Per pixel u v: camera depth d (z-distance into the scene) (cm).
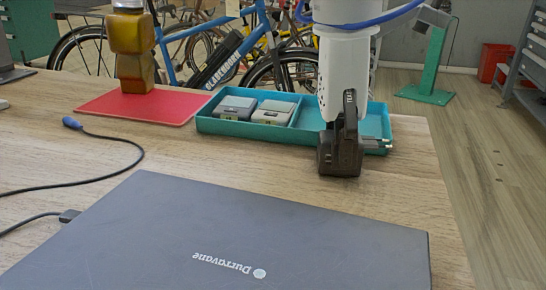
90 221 38.4
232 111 65.1
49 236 40.3
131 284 31.7
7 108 68.3
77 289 31.2
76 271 32.8
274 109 66.9
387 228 39.3
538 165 252.8
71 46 229.7
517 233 191.1
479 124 308.3
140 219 38.9
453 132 292.8
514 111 336.3
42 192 46.9
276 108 67.4
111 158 54.6
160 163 53.9
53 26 376.0
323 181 51.5
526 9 399.0
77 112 67.9
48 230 41.0
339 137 47.8
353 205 47.0
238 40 203.6
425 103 346.1
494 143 278.8
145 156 55.4
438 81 405.8
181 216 39.5
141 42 70.8
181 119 66.4
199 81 214.3
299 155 57.6
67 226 37.7
